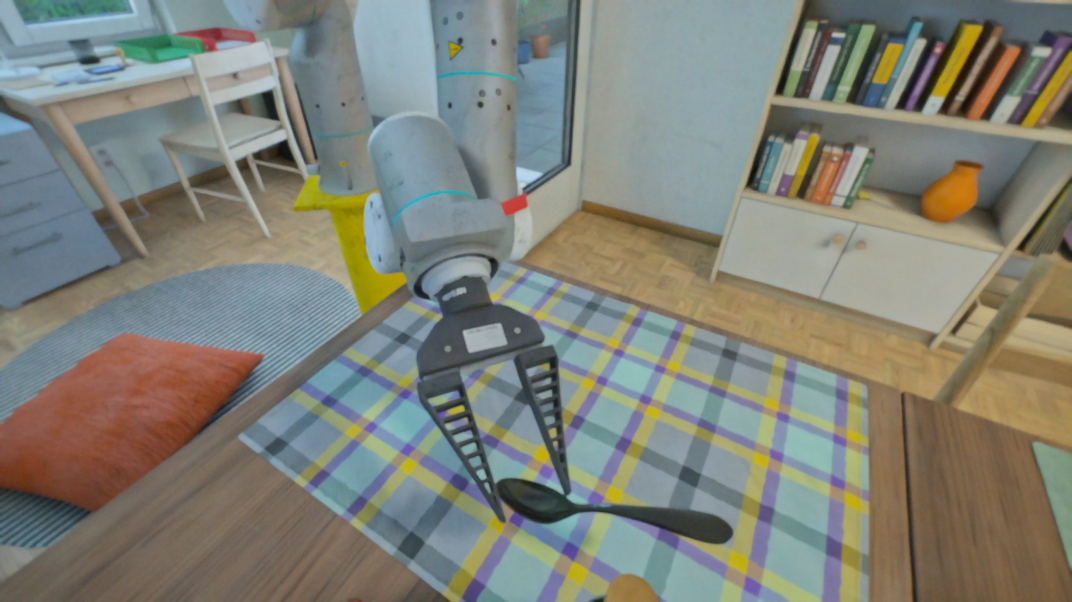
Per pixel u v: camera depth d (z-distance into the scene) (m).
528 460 0.492
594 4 1.920
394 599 0.392
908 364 1.605
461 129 0.554
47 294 1.943
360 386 0.577
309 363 0.610
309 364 0.608
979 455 0.498
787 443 0.510
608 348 0.627
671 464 0.490
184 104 2.594
